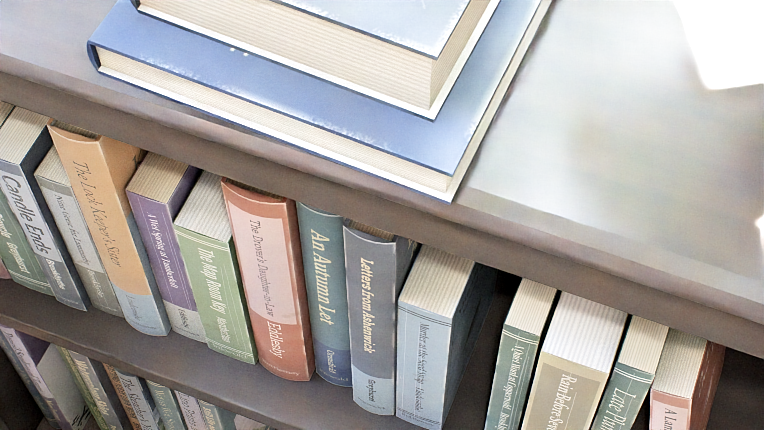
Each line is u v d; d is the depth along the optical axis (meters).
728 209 0.492
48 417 1.206
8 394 1.144
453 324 0.720
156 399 1.030
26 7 0.553
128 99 0.527
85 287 0.884
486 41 0.510
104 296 0.882
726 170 0.502
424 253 0.727
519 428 0.827
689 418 0.685
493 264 0.558
